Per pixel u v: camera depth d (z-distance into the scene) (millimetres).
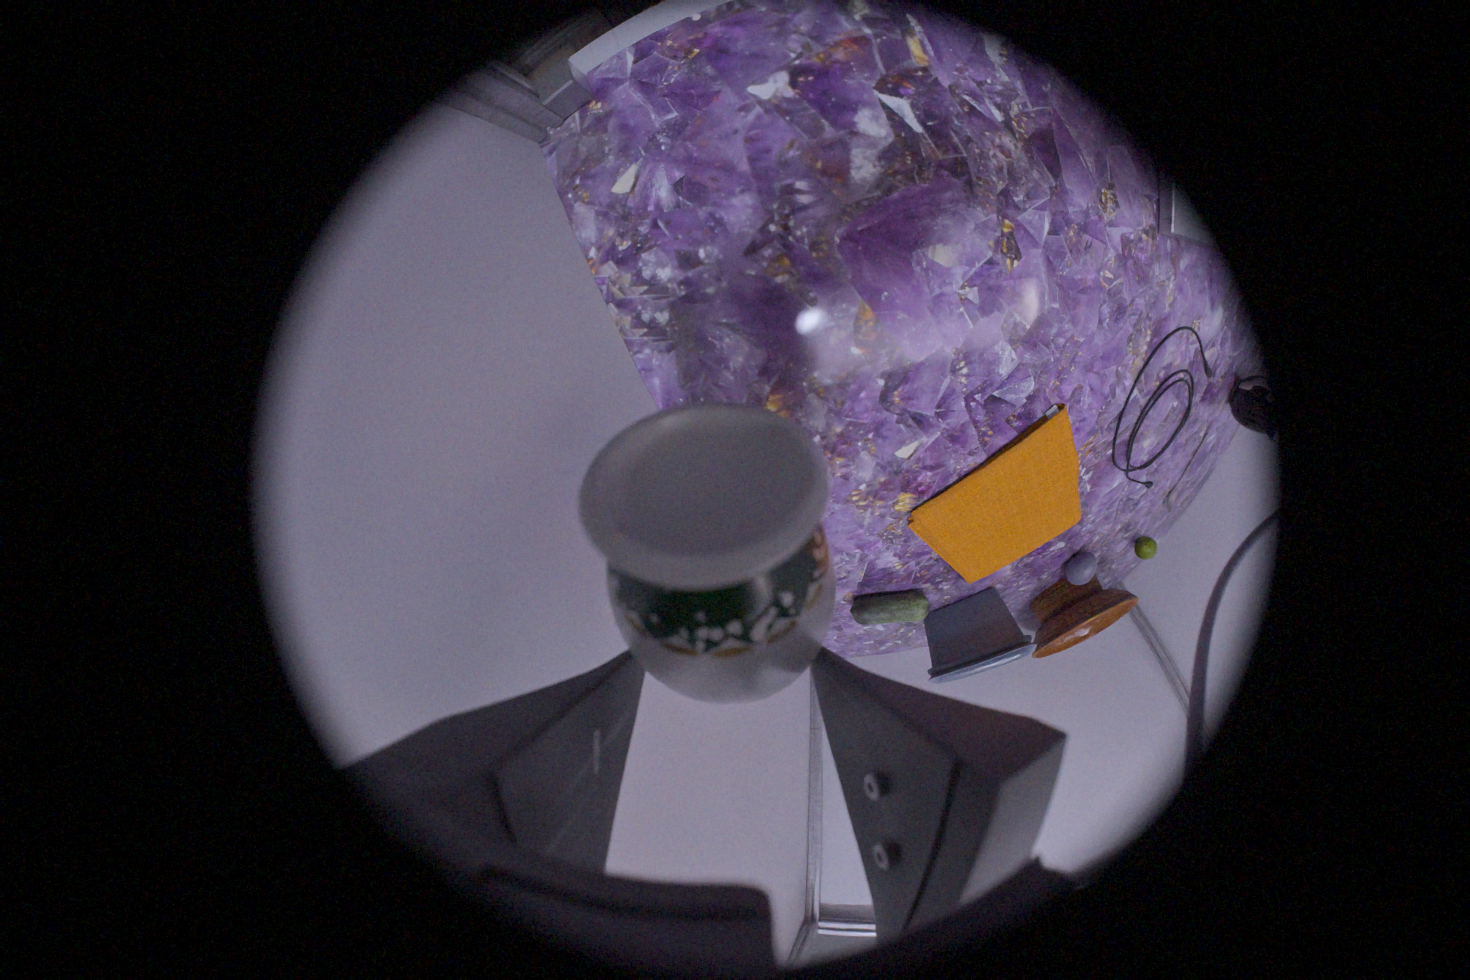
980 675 506
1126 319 110
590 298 154
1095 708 283
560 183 102
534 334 110
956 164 86
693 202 125
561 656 98
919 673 581
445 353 64
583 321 148
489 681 62
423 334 53
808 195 119
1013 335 156
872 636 564
